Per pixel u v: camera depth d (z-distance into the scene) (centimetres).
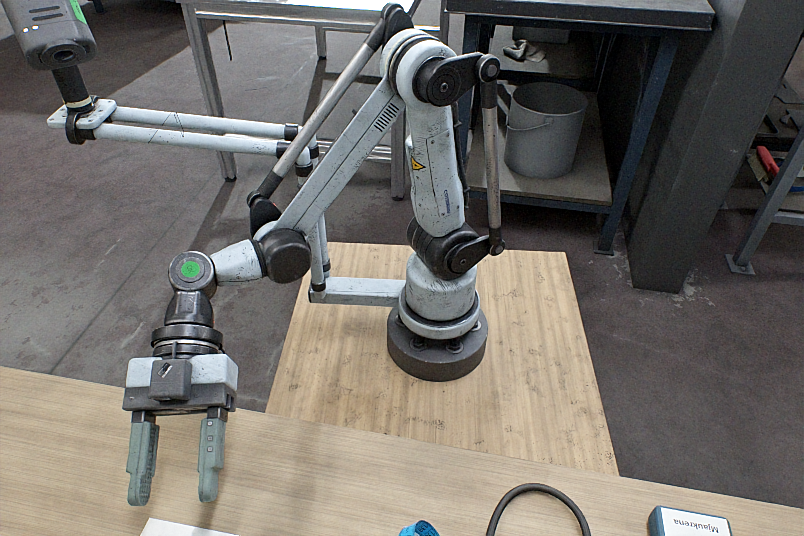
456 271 73.7
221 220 220.2
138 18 396.0
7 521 56.5
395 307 89.7
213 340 56.8
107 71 327.1
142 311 183.3
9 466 60.9
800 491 138.5
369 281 87.9
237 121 70.6
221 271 59.5
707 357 170.0
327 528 56.1
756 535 55.8
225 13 192.8
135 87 311.0
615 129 256.3
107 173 245.2
